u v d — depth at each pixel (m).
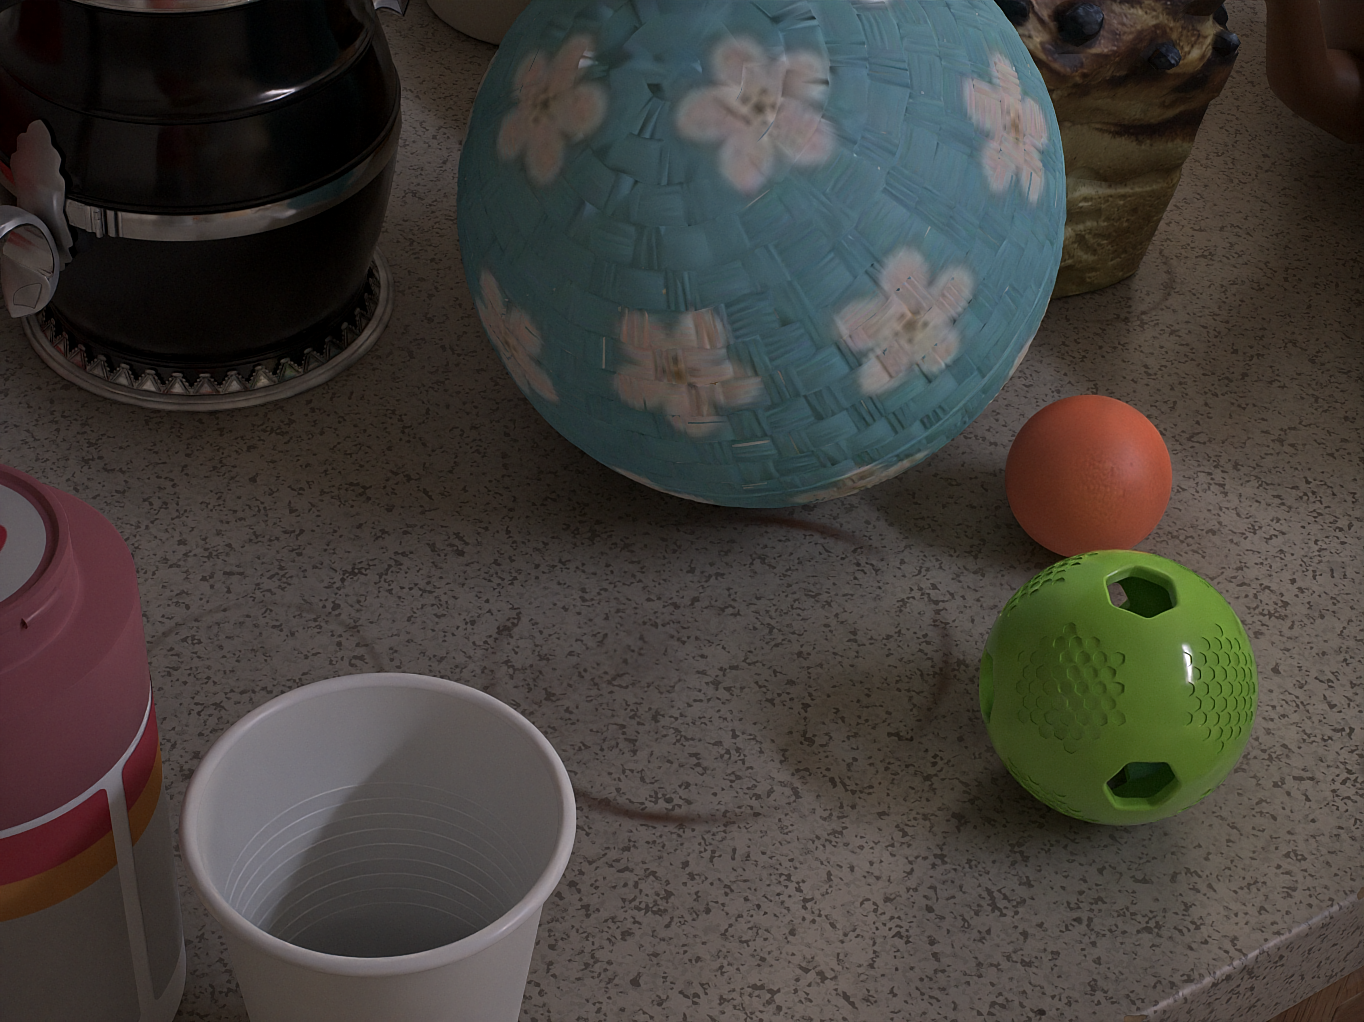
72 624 0.502
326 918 0.561
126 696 0.510
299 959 0.470
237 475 0.744
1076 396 0.724
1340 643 0.716
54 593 0.492
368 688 0.527
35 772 0.494
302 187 0.722
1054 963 0.620
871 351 0.642
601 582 0.717
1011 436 0.780
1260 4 1.004
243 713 0.669
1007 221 0.652
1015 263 0.659
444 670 0.686
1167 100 0.792
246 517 0.730
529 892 0.485
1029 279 0.668
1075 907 0.634
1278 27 0.828
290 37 0.705
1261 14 0.998
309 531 0.727
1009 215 0.652
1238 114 0.937
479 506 0.740
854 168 0.625
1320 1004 0.788
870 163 0.626
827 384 0.645
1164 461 0.715
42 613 0.488
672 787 0.658
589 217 0.637
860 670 0.696
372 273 0.814
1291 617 0.723
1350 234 0.879
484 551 0.724
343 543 0.724
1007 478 0.726
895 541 0.738
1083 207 0.810
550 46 0.655
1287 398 0.803
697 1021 0.600
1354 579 0.737
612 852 0.639
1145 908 0.635
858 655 0.700
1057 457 0.708
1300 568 0.740
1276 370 0.815
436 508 0.738
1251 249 0.868
